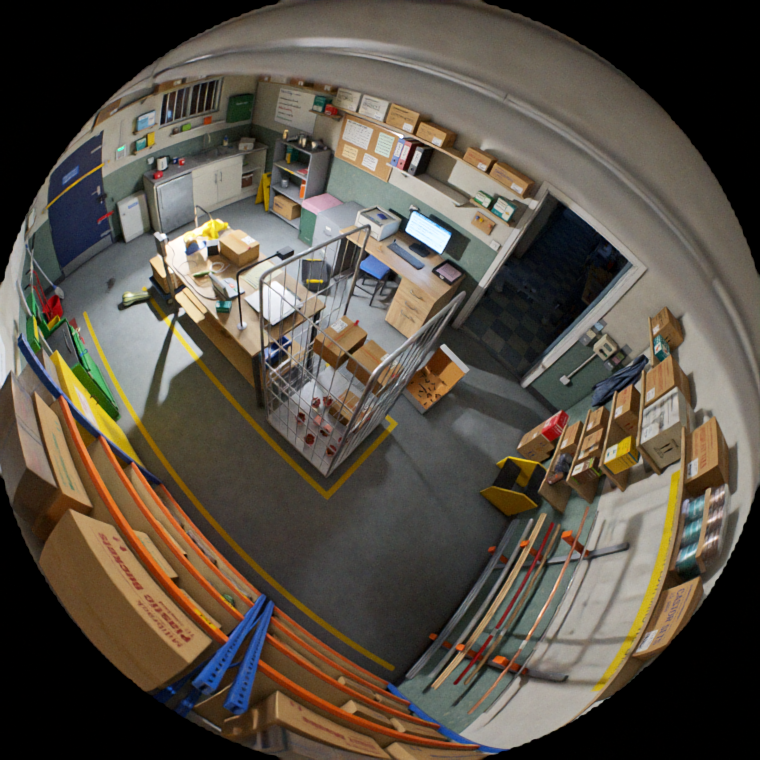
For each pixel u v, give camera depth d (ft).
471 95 0.378
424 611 7.222
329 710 2.064
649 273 6.687
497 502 9.222
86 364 5.758
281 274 8.168
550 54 0.213
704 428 2.920
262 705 1.776
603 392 8.490
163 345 9.097
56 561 1.182
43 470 1.601
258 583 6.602
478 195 8.424
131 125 6.528
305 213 12.190
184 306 9.251
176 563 3.488
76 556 1.385
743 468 1.925
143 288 9.929
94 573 1.406
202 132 10.250
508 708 2.672
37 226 5.046
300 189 12.948
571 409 11.183
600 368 9.604
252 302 7.227
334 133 10.260
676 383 4.517
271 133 11.862
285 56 0.460
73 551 1.392
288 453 8.642
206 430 8.247
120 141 6.718
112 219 9.608
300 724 1.475
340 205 11.591
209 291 7.265
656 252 0.344
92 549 1.529
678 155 0.190
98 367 7.508
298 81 8.352
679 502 2.641
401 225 11.482
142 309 9.489
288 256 6.224
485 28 0.229
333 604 6.822
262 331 5.363
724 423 3.058
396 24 0.293
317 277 11.633
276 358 8.996
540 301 15.055
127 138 6.971
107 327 8.682
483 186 8.616
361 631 6.574
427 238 10.616
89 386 5.884
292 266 12.409
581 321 9.422
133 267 10.277
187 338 9.492
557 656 3.172
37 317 3.951
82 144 4.449
